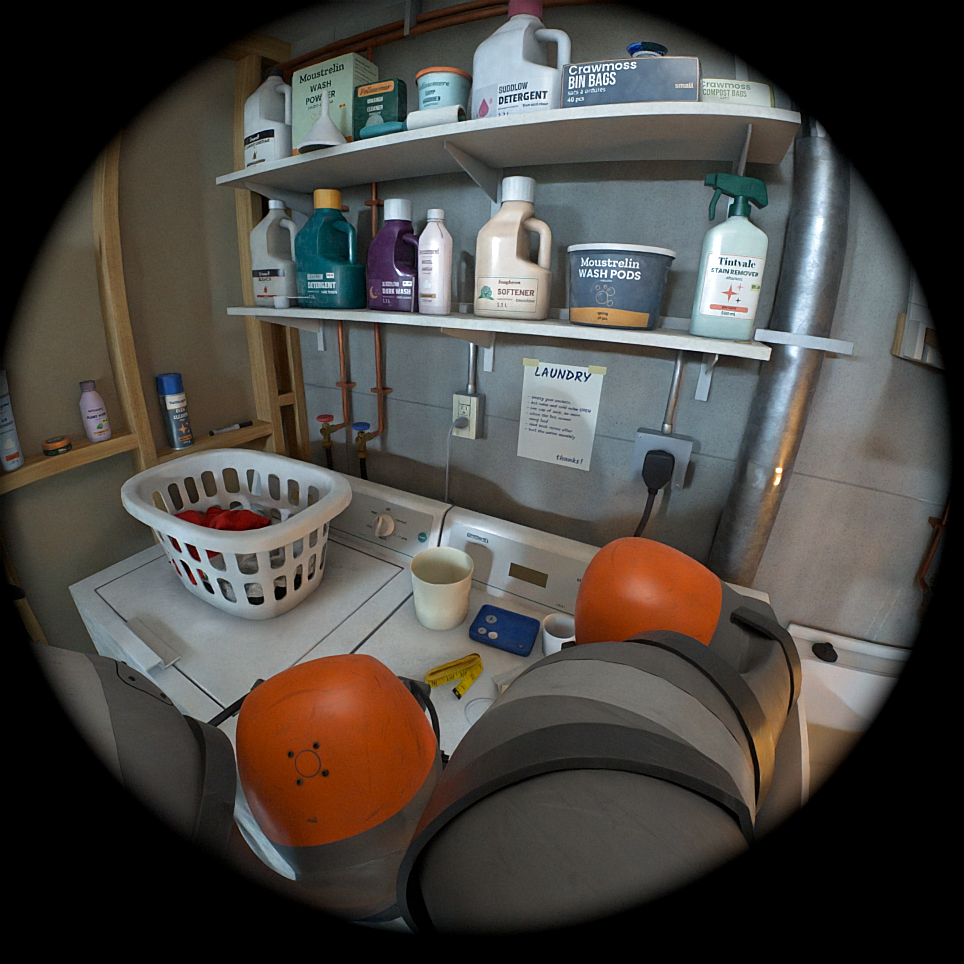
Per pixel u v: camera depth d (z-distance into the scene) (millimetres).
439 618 802
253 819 690
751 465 761
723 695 178
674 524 967
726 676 186
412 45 879
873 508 752
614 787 111
